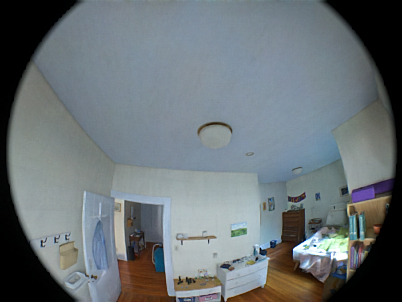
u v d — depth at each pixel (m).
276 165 2.286
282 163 2.184
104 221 1.294
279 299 0.790
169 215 1.952
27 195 0.250
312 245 1.514
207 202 2.223
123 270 1.698
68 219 0.630
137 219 4.316
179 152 1.626
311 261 1.157
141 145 1.423
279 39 0.353
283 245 3.114
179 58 0.519
